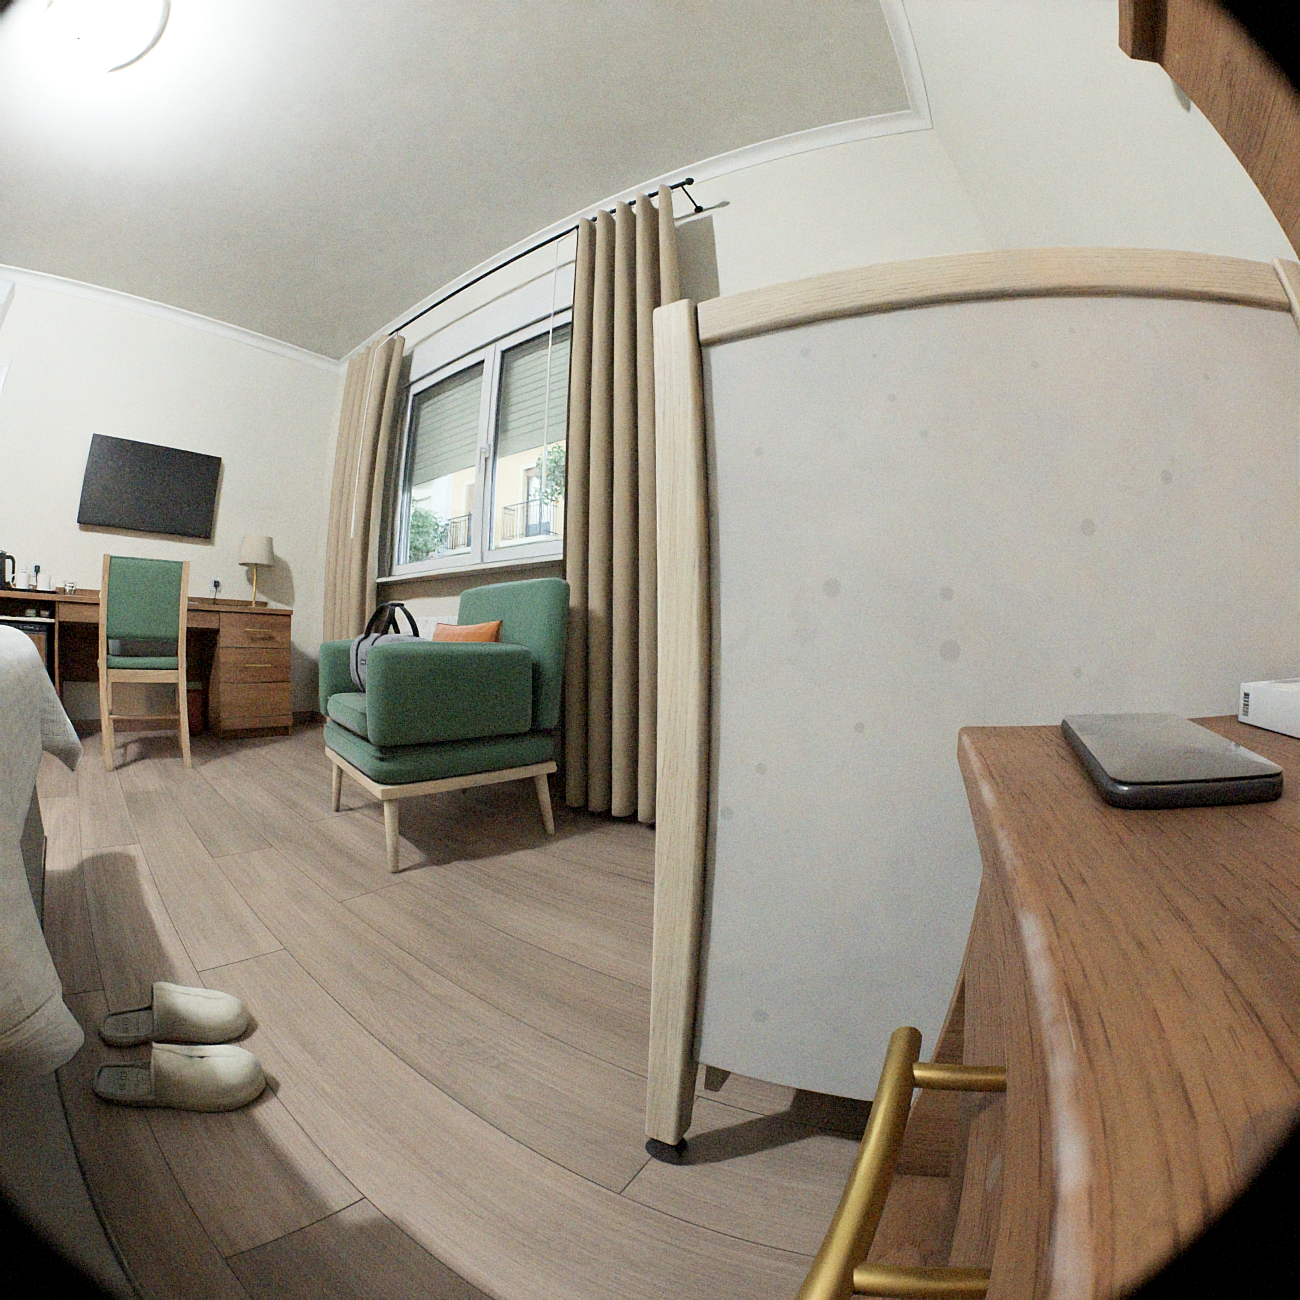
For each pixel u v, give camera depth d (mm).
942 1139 193
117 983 433
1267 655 155
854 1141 349
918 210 1318
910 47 886
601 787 1654
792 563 360
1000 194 889
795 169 1572
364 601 2610
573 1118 438
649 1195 312
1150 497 216
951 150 1148
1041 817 110
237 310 2442
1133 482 223
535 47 1119
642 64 1218
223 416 2678
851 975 307
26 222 894
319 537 3347
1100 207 429
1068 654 251
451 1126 400
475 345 2495
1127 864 69
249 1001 540
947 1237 51
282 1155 274
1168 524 208
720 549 391
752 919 355
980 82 605
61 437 1723
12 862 172
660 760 395
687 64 1206
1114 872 69
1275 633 151
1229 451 173
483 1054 551
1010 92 502
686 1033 363
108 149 859
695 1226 262
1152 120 180
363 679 1409
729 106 1404
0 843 151
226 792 1535
